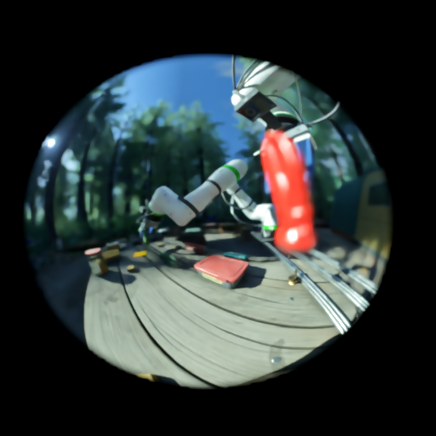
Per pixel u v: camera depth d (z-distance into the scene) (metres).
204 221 8.655
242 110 0.087
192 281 0.282
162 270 0.351
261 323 0.098
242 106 0.078
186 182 9.607
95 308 0.074
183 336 0.085
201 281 0.281
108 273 0.258
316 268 0.187
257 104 0.064
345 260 0.538
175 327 0.106
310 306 0.083
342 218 1.260
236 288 0.230
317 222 2.822
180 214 0.388
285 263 0.287
